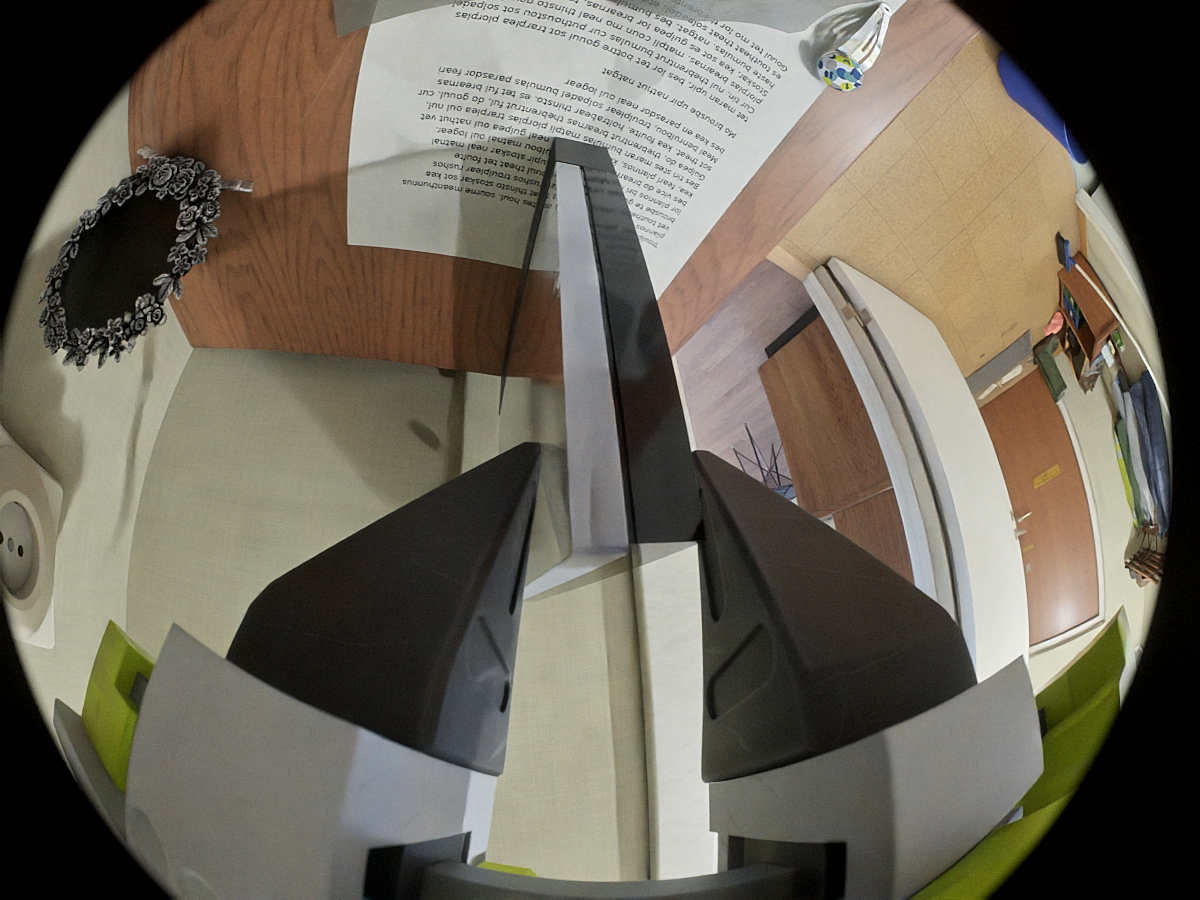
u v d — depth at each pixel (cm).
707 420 194.6
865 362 84.2
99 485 7.9
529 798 16.5
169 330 13.6
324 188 10.6
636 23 6.0
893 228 75.5
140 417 12.0
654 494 5.5
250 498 17.0
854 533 94.6
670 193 13.3
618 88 8.8
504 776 16.7
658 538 5.2
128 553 10.5
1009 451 150.5
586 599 23.4
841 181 66.4
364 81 6.7
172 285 6.5
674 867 15.3
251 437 18.2
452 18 5.2
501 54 7.1
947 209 59.1
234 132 5.8
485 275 17.3
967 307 96.4
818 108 8.0
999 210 45.3
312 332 18.5
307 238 12.7
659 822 17.0
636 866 15.7
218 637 12.9
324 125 7.8
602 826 16.8
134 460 11.7
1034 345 100.0
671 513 5.4
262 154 7.6
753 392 170.5
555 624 22.0
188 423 16.0
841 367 102.9
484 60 7.2
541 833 15.4
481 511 5.1
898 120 40.3
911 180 56.5
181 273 6.7
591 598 23.6
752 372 155.4
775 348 134.2
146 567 11.3
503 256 16.2
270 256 12.7
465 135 10.1
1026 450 133.6
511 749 17.6
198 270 11.1
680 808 17.9
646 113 9.7
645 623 23.1
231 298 14.0
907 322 91.4
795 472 120.4
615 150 11.4
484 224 14.3
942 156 42.5
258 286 14.1
